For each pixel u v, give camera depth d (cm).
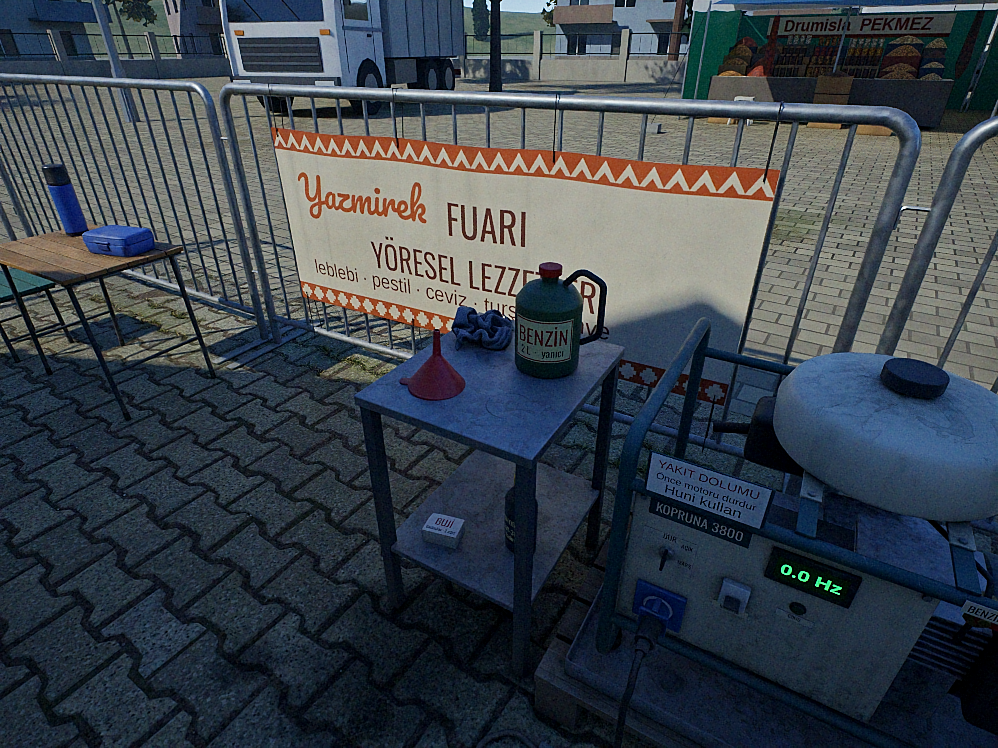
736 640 90.7
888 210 123.2
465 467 151.7
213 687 121.2
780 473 182.3
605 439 135.4
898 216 123.9
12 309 297.5
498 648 129.0
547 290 106.6
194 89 213.1
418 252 193.4
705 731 97.4
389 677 123.3
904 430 76.3
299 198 210.2
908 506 75.0
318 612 137.2
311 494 173.8
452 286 192.3
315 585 144.1
